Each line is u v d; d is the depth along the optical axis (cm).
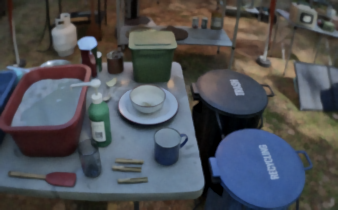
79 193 77.3
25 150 82.3
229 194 89.7
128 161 86.0
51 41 296.1
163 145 92.5
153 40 113.8
